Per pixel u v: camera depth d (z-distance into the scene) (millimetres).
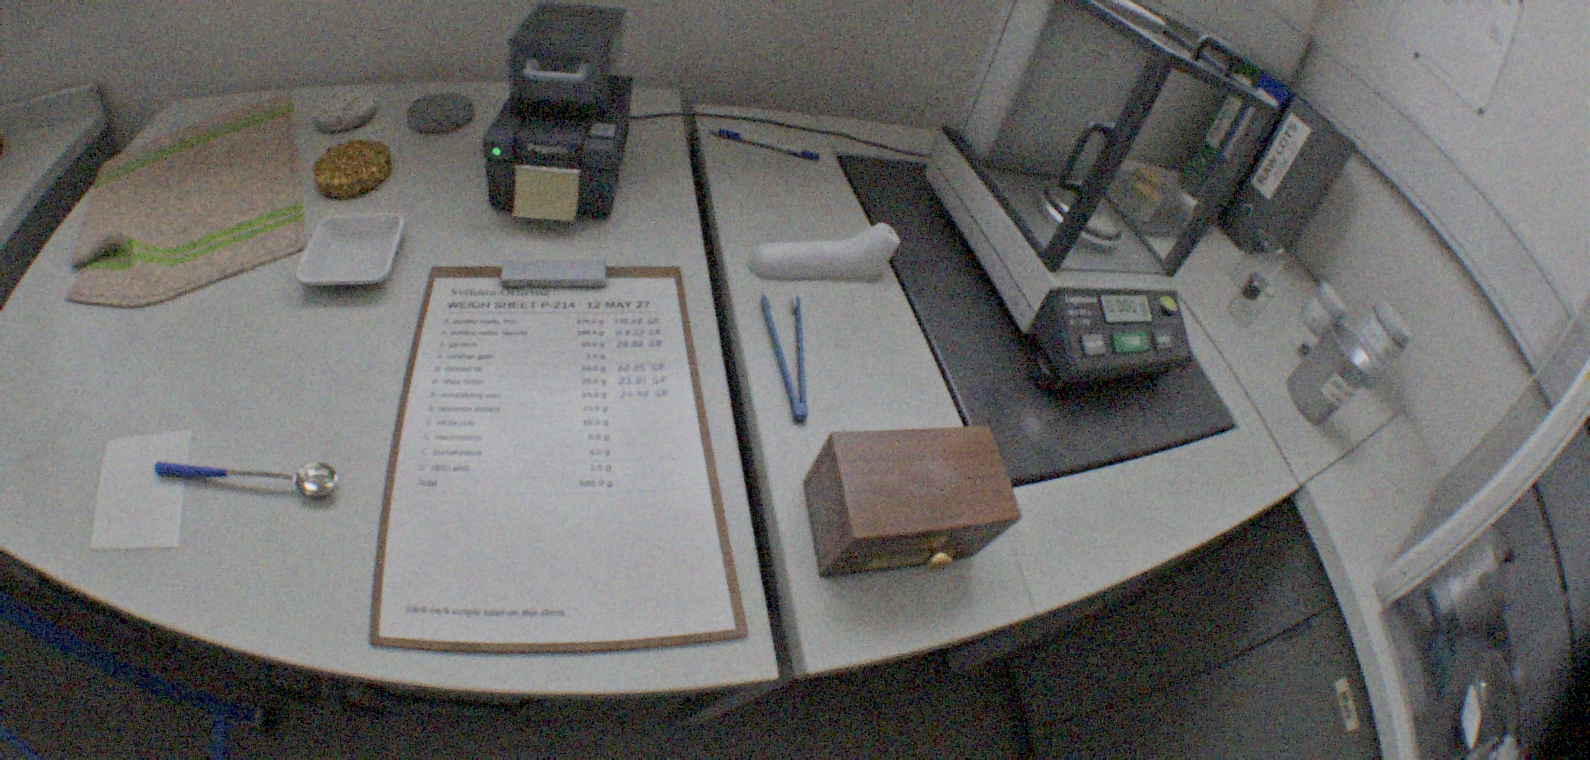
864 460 329
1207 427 480
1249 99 360
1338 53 730
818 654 297
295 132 590
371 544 292
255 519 275
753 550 344
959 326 532
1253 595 486
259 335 377
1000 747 899
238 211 467
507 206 532
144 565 217
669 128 711
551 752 815
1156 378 525
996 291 583
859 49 811
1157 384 518
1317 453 470
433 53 713
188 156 517
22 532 170
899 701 984
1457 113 436
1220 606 536
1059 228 467
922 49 821
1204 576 580
